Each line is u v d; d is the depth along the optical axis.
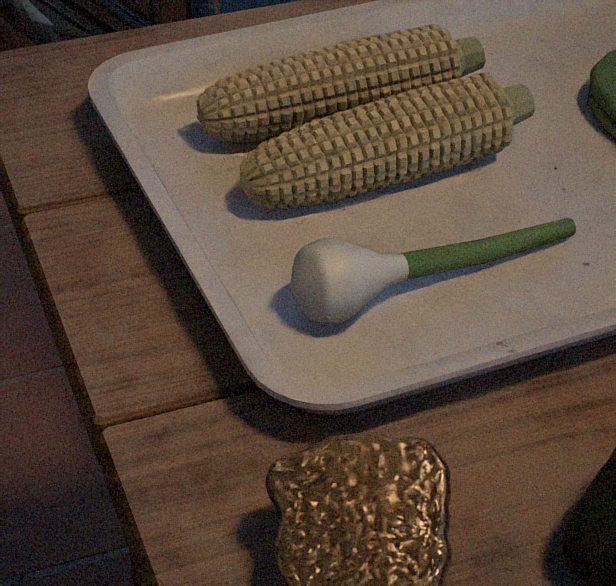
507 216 0.786
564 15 0.946
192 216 0.782
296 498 0.584
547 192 0.803
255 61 0.879
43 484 1.630
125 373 0.694
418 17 0.910
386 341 0.710
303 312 0.725
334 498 0.581
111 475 0.655
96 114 0.859
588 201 0.797
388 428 0.669
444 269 0.734
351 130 0.772
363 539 0.573
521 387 0.691
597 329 0.679
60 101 0.869
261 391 0.686
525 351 0.667
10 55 0.907
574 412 0.679
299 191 0.764
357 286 0.693
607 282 0.746
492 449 0.661
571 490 0.643
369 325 0.718
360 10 0.896
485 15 0.928
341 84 0.816
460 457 0.657
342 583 0.568
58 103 0.867
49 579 1.530
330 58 0.819
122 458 0.653
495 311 0.727
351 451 0.588
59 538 1.572
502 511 0.633
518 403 0.683
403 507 0.576
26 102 0.868
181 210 0.784
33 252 0.765
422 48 0.831
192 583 0.601
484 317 0.724
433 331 0.716
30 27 1.999
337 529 0.576
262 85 0.809
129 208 0.791
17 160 0.823
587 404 0.683
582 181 0.811
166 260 0.758
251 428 0.668
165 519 0.627
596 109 0.851
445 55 0.837
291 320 0.720
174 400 0.681
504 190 0.804
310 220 0.781
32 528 1.582
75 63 0.901
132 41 0.922
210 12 1.205
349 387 0.647
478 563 0.611
